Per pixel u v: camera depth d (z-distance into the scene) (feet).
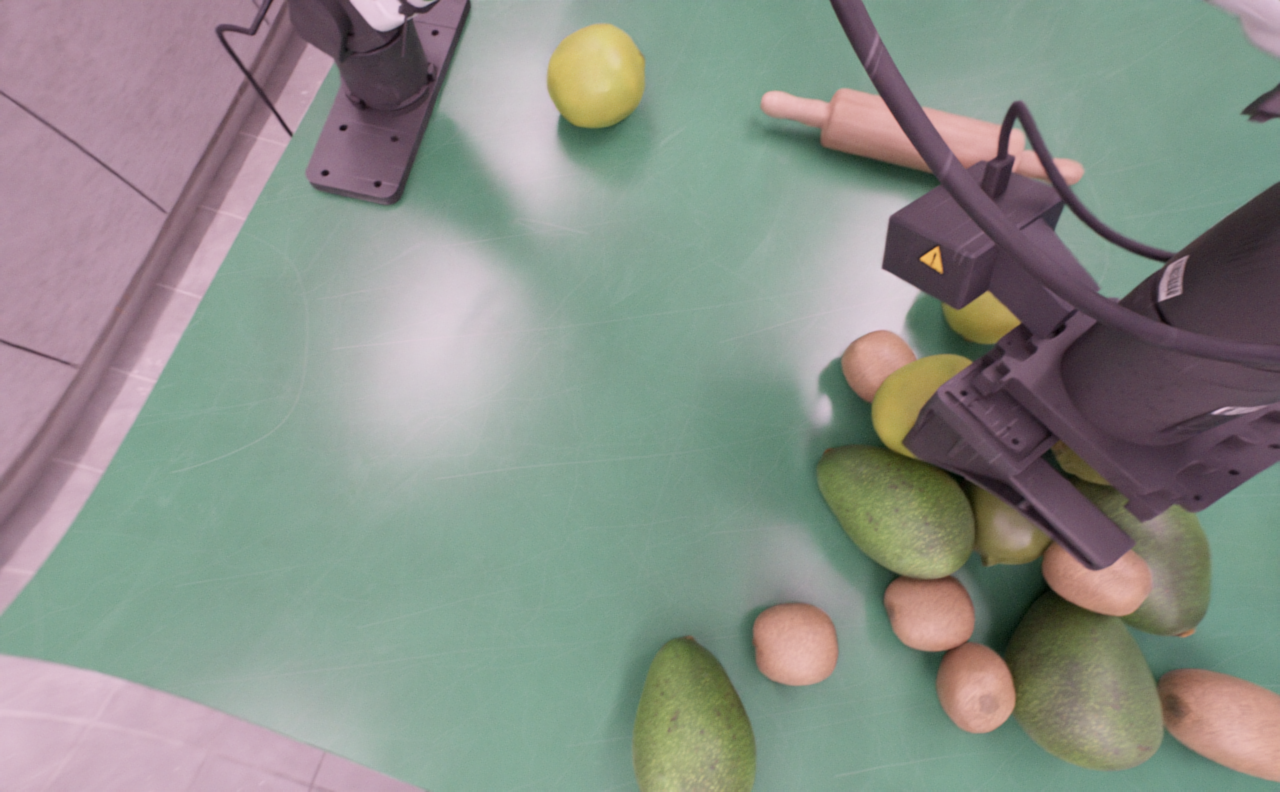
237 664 1.350
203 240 4.727
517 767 1.317
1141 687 1.181
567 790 1.309
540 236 1.598
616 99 1.522
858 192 1.646
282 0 4.729
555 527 1.430
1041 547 1.274
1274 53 0.543
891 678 1.372
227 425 1.469
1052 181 0.924
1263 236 0.684
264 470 1.447
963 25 1.778
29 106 3.508
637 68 1.527
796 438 1.491
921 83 1.730
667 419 1.495
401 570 1.402
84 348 4.052
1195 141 1.696
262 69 4.989
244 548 1.406
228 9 4.336
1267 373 0.742
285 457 1.455
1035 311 0.959
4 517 4.226
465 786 1.306
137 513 1.419
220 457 1.452
